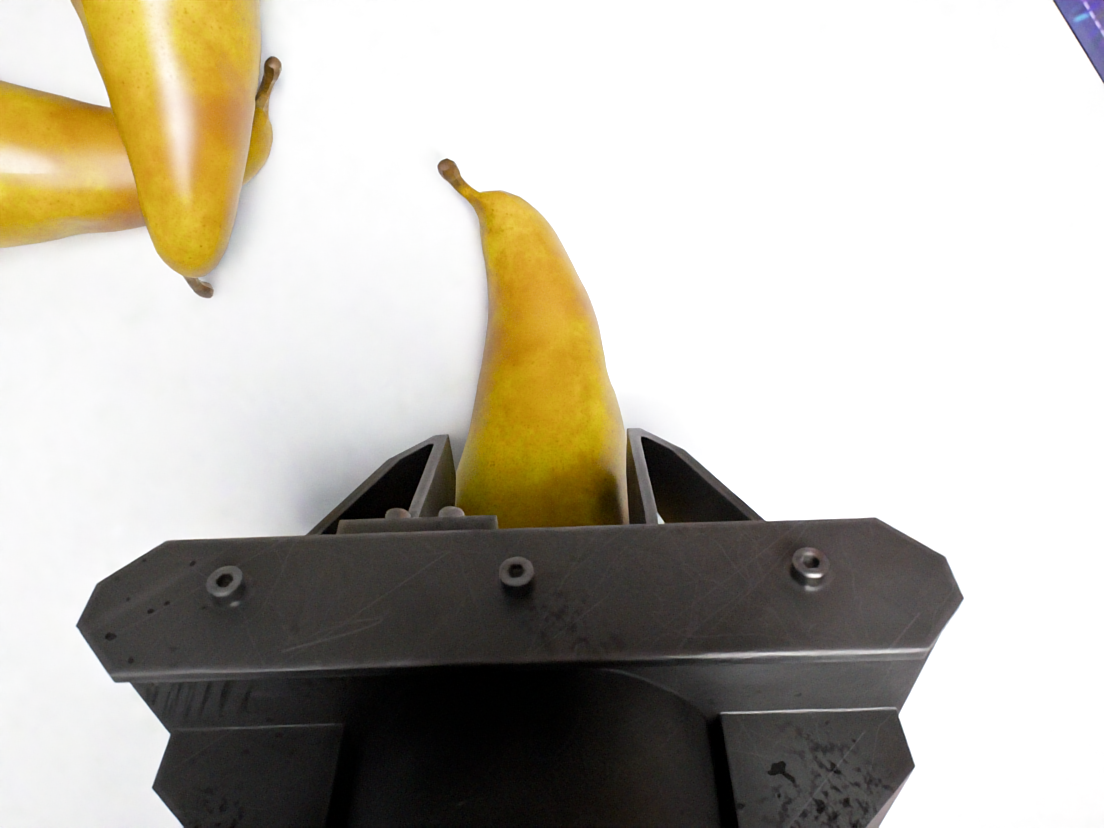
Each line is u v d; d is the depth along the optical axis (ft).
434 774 0.345
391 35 0.697
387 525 0.385
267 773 0.394
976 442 0.730
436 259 0.718
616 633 0.325
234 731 0.410
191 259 0.610
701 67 0.696
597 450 0.608
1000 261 0.712
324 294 0.723
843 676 0.385
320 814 0.379
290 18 0.696
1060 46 0.690
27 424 0.740
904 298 0.716
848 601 0.332
